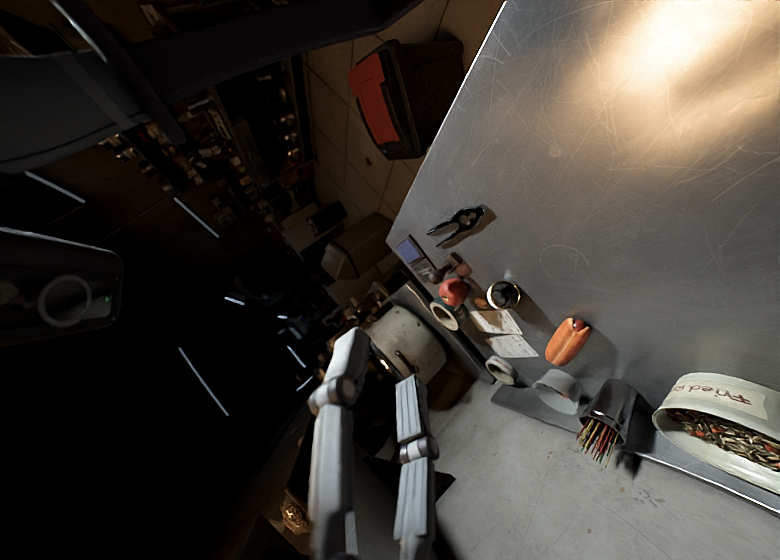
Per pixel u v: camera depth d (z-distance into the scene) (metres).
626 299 0.260
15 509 1.033
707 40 0.116
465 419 0.698
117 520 1.255
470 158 0.314
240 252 4.331
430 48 0.775
